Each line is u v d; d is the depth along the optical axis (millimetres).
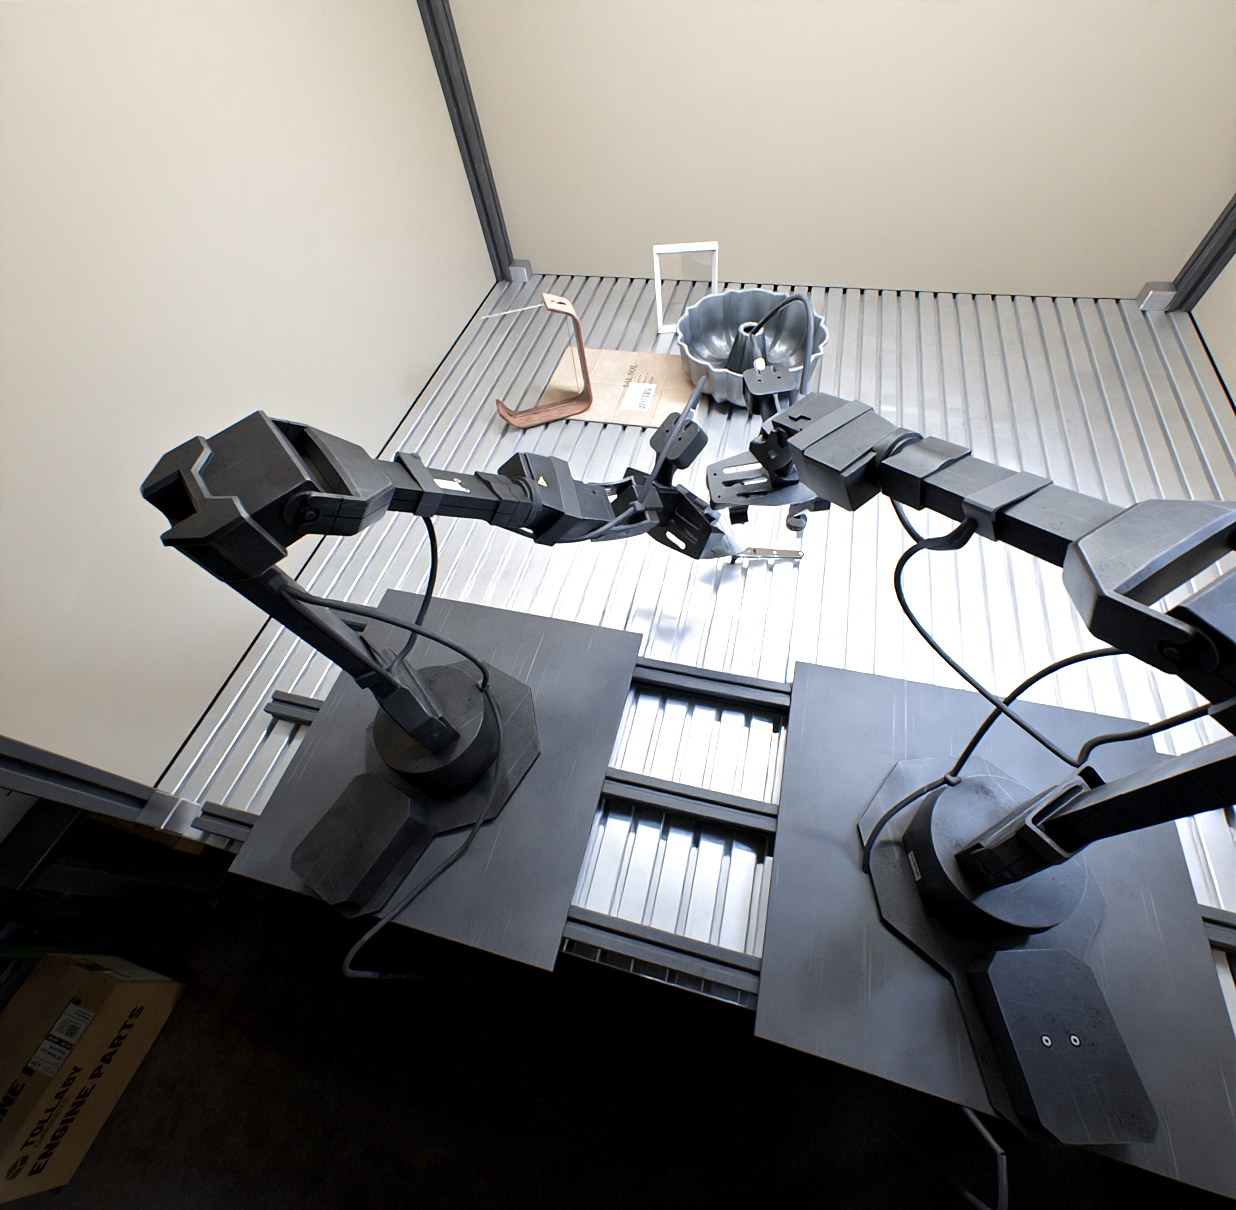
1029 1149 1084
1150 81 902
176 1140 1204
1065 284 1144
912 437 411
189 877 1313
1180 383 996
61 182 579
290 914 1415
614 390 1118
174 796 709
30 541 594
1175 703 697
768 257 1239
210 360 743
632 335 1222
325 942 1374
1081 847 413
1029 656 746
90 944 1423
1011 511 338
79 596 642
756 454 555
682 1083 1173
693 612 830
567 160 1182
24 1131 1083
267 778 754
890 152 1042
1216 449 909
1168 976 529
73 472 620
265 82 764
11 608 588
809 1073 1164
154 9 636
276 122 786
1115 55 889
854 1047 519
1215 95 900
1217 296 1038
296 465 352
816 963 556
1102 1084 455
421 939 1359
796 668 728
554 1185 1111
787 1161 1100
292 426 411
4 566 578
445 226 1174
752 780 692
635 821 689
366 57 918
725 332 1150
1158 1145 473
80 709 661
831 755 664
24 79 545
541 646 780
